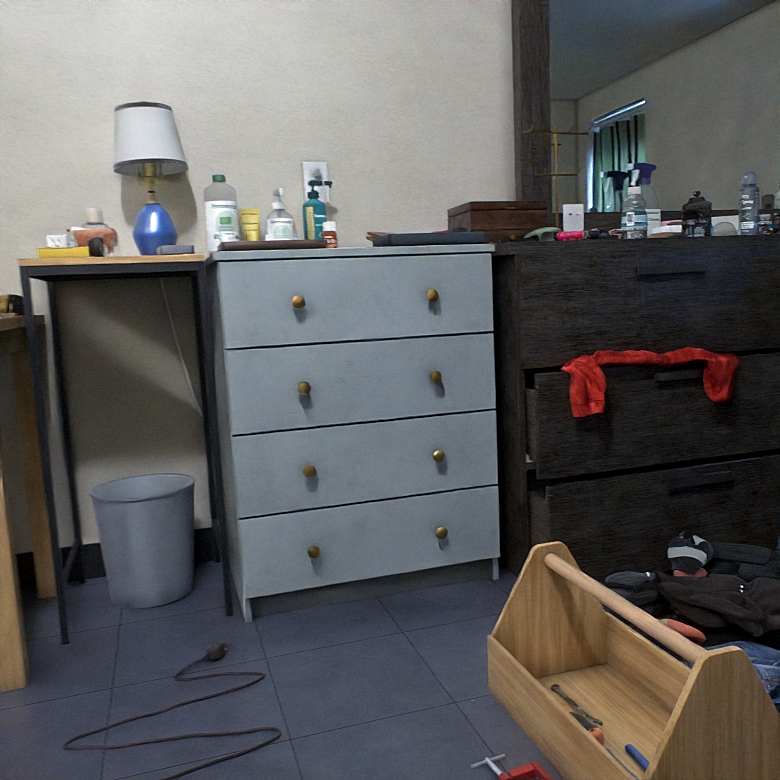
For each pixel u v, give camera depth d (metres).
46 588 1.941
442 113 2.217
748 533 1.932
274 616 1.758
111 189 1.968
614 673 1.413
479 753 1.205
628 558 1.828
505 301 1.850
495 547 1.884
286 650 1.586
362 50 2.124
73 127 1.925
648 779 0.945
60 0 1.884
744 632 1.571
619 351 1.800
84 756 1.250
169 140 1.844
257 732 1.293
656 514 1.838
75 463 2.019
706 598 1.504
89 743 1.287
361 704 1.364
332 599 1.808
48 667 1.566
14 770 1.223
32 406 1.881
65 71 1.905
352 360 1.715
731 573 1.705
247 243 1.632
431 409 1.788
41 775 1.206
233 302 1.619
